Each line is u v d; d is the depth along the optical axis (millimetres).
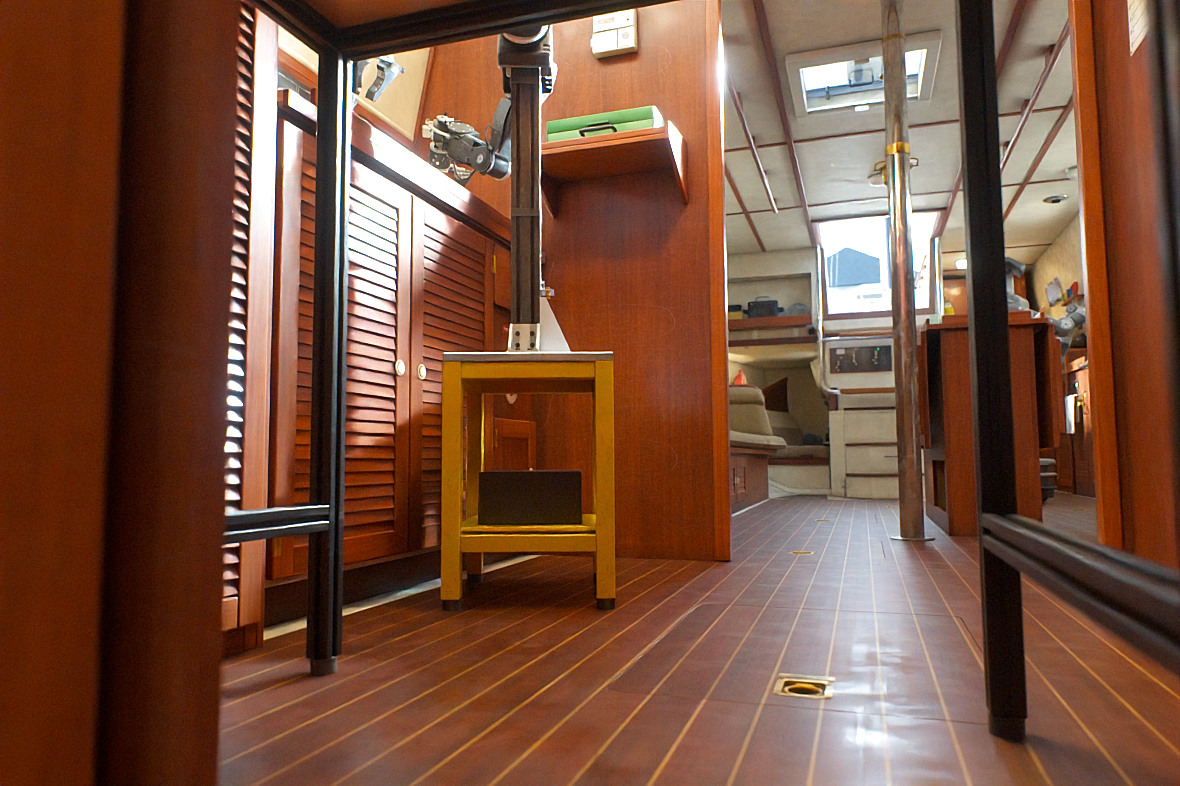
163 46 350
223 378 345
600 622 1345
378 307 1567
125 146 352
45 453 276
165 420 334
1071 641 1183
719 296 2175
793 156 4453
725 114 3919
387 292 1603
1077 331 6496
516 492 1529
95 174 297
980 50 837
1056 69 3487
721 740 778
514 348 1639
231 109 355
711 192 2203
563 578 1846
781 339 6413
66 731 280
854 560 2134
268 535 927
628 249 2281
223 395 345
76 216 290
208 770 331
